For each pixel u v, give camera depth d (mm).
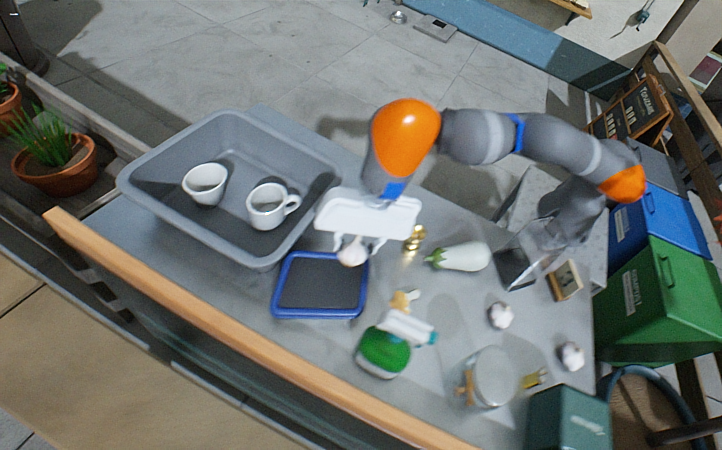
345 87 2393
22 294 426
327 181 802
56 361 391
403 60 2962
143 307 668
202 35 2259
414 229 768
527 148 799
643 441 981
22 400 354
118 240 589
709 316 1142
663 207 1584
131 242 595
